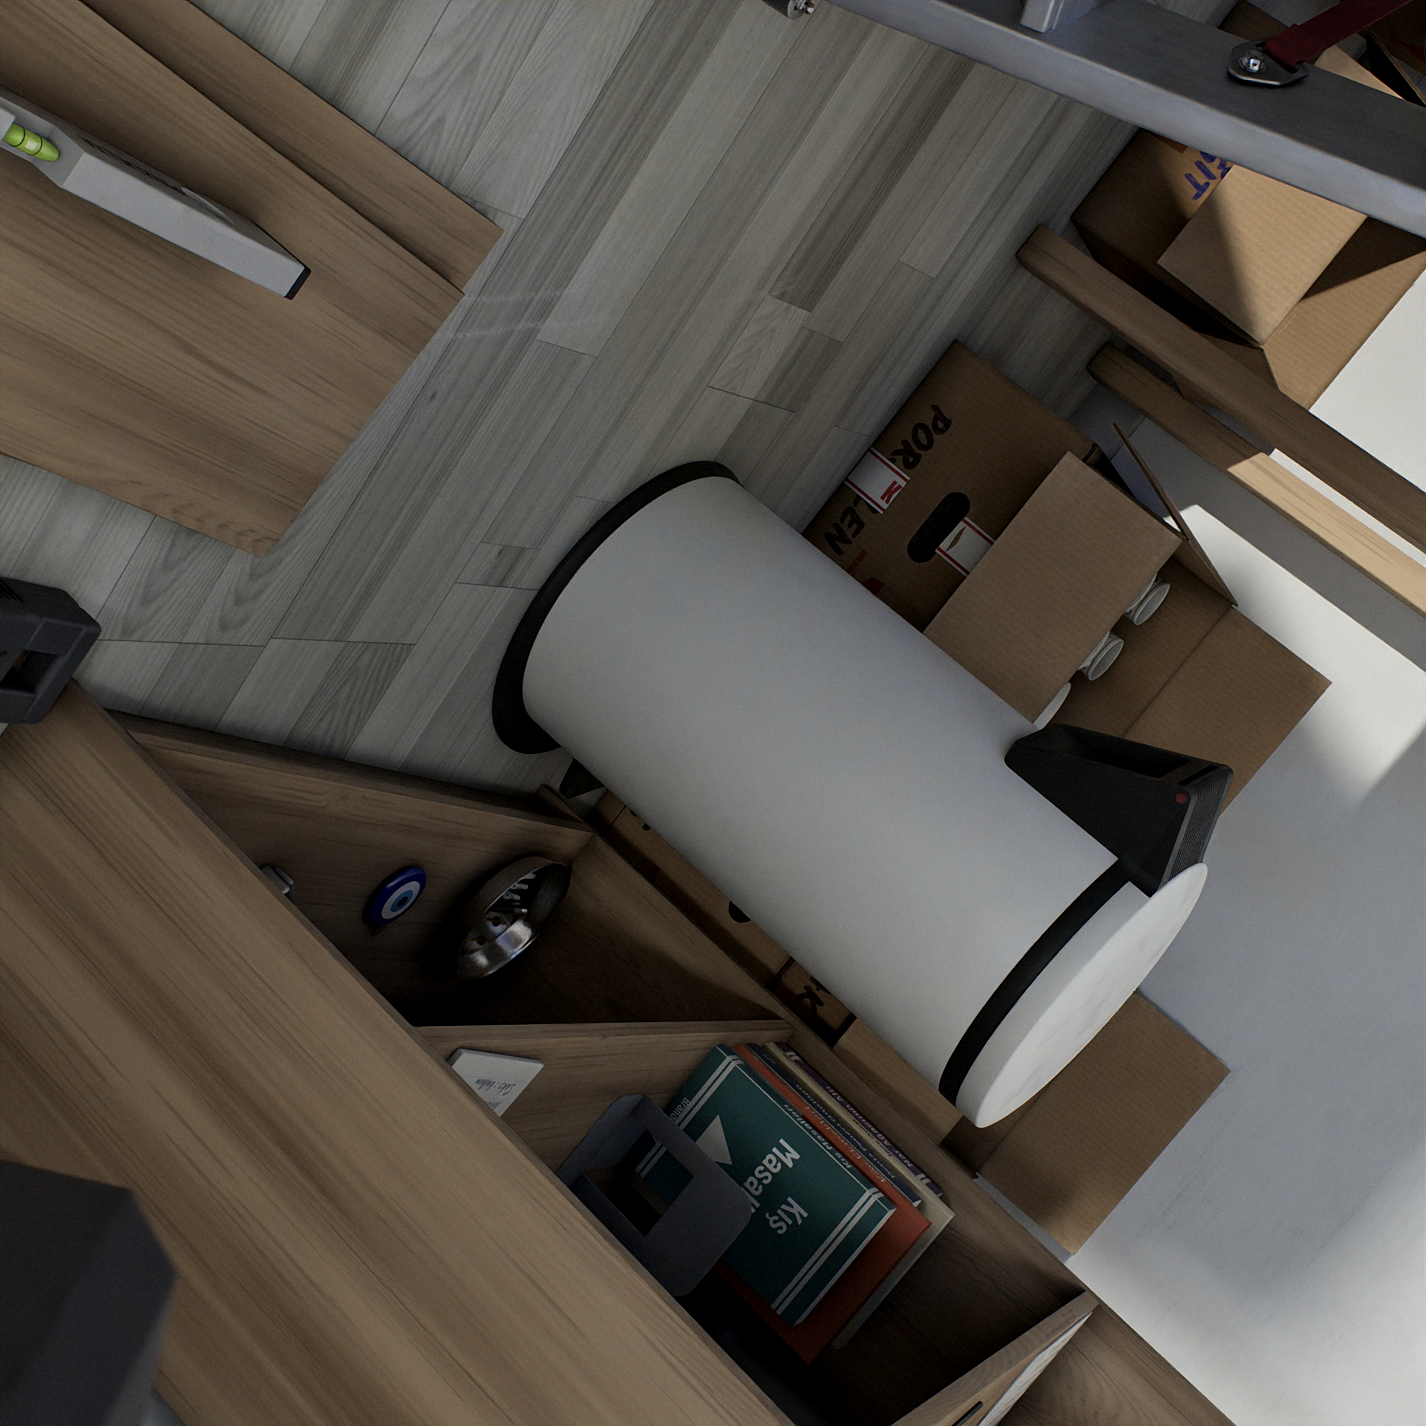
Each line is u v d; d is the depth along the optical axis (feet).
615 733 6.106
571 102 4.732
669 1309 3.936
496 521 5.694
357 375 4.618
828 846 5.750
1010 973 5.518
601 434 5.811
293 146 4.079
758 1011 6.689
